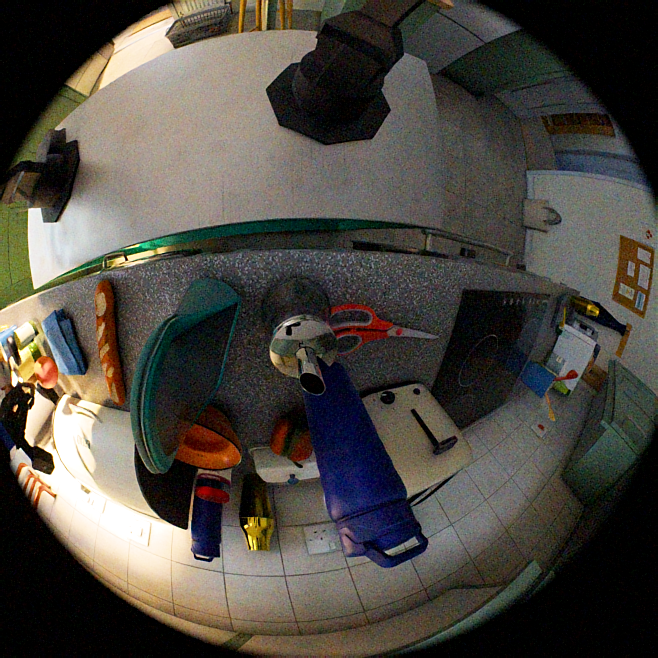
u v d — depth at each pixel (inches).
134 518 6.38
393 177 11.17
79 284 5.81
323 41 2.95
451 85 26.60
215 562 6.32
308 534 11.37
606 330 20.52
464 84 24.71
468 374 15.61
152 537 5.66
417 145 10.33
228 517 11.88
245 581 5.20
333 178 10.61
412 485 6.74
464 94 28.14
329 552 9.63
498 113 31.00
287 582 6.00
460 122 33.77
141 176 7.28
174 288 7.96
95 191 5.99
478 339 13.93
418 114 9.13
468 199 45.11
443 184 11.89
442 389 15.25
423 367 13.62
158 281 7.59
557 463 10.06
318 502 15.24
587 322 29.97
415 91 8.06
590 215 20.37
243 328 9.56
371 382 12.90
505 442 18.40
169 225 9.36
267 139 8.73
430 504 13.55
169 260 7.57
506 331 15.01
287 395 11.82
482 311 12.75
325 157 9.94
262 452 12.87
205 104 6.38
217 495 9.13
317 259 9.06
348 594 4.82
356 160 10.33
